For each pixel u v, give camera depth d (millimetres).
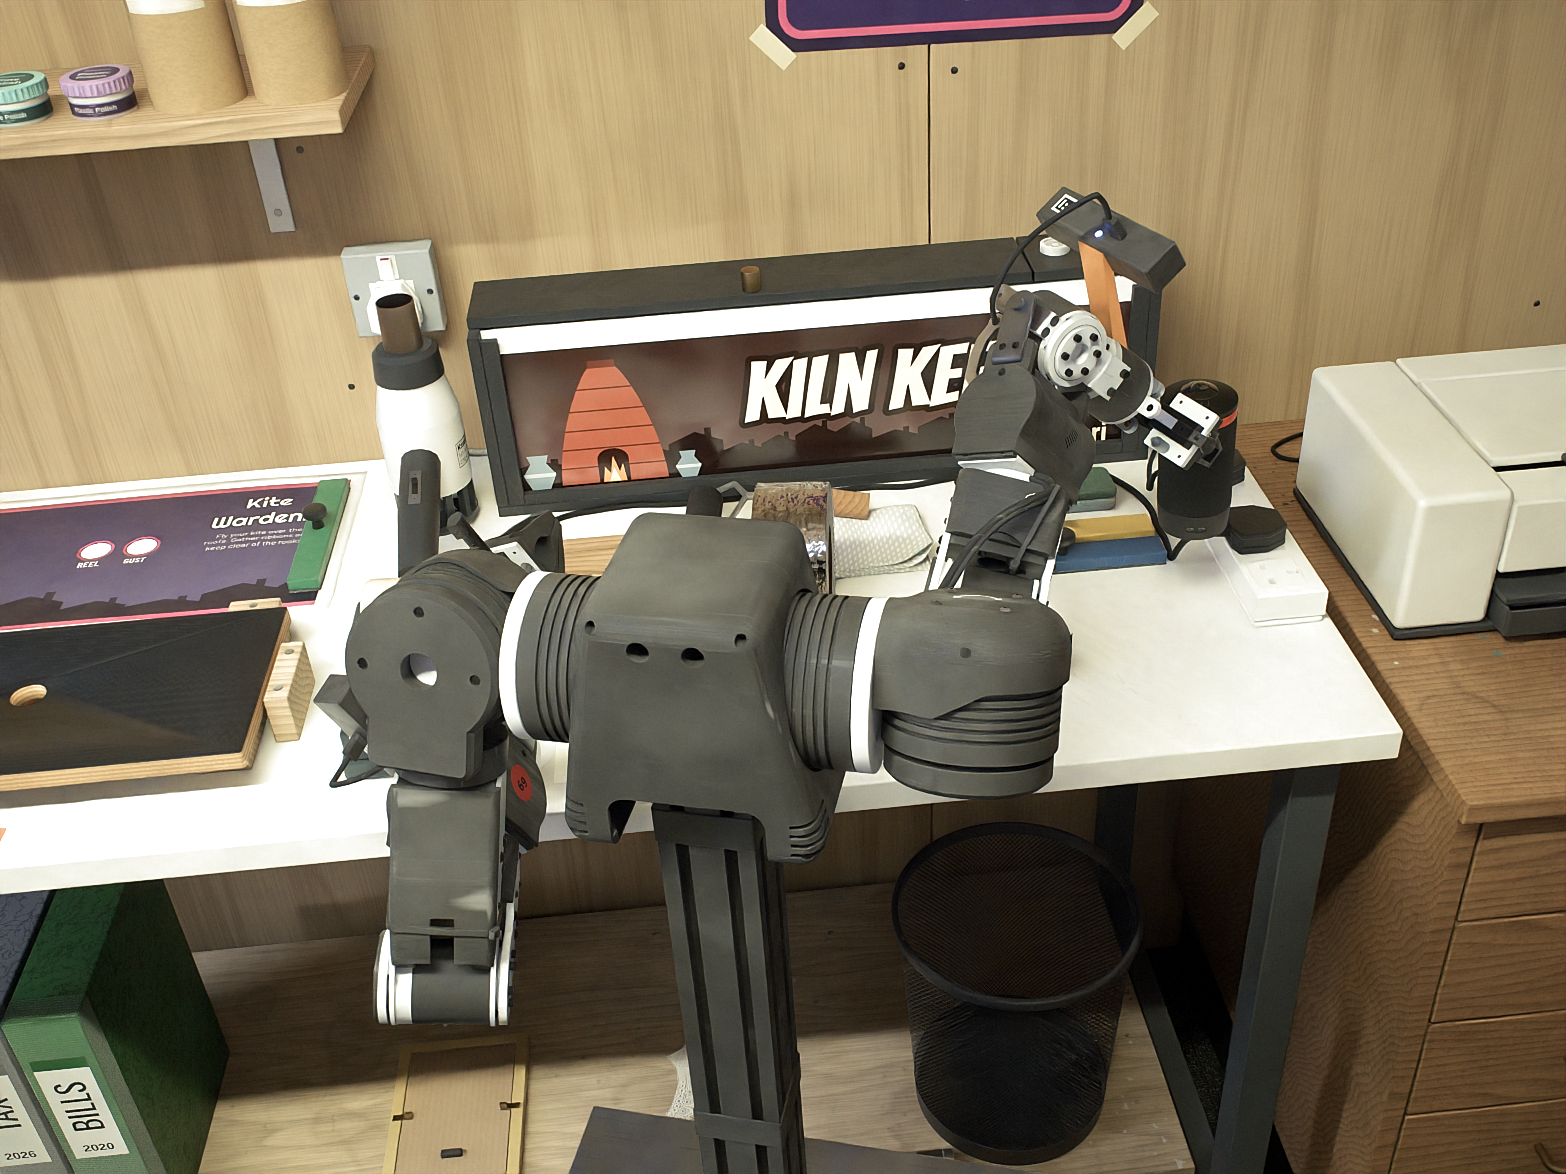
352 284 1535
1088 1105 1689
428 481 1469
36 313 1566
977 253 1535
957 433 1096
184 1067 1741
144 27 1260
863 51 1491
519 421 1525
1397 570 1380
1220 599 1390
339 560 1520
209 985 1985
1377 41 1528
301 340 1606
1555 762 1265
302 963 2007
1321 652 1319
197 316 1582
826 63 1494
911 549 1463
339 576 1496
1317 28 1516
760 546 866
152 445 1658
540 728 883
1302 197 1612
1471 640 1404
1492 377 1495
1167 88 1536
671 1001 1924
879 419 1557
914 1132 1750
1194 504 1284
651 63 1480
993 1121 1752
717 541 873
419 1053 1860
